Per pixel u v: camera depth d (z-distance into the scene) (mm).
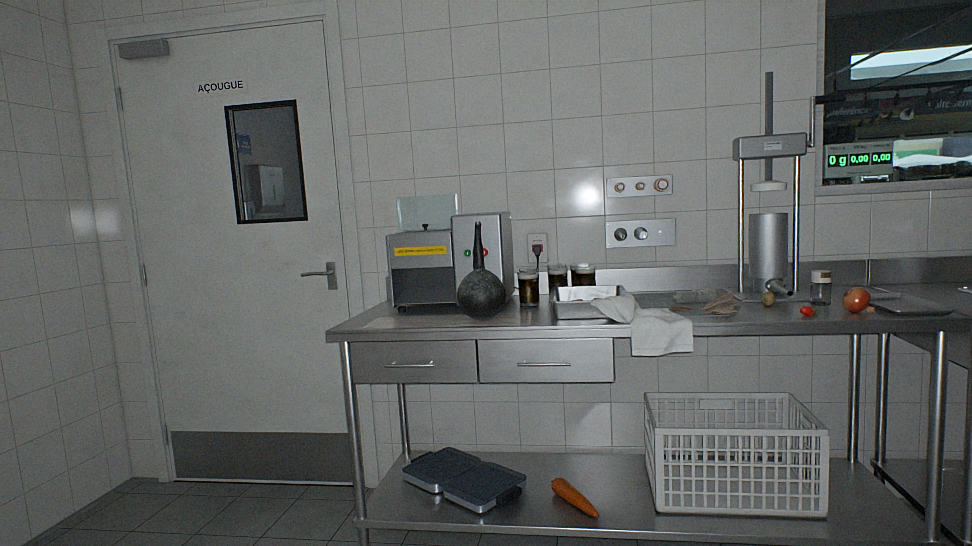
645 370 2351
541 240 2307
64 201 2518
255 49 2432
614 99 2225
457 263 2059
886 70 20079
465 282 1860
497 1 2247
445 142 2355
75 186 2575
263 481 2719
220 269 2602
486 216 2019
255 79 2450
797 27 2088
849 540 1728
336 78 2382
